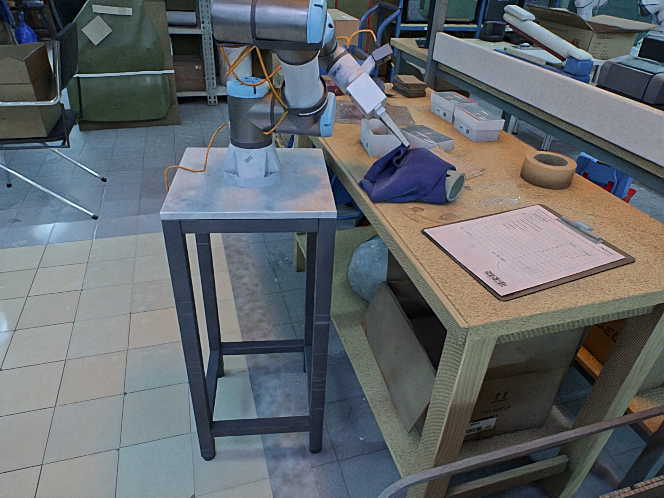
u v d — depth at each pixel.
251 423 1.281
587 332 1.064
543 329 0.839
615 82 1.218
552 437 0.747
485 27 2.341
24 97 2.036
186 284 0.985
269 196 0.967
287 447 1.376
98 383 1.534
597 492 1.306
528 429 1.235
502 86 1.485
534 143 3.720
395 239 0.865
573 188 1.096
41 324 1.749
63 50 2.014
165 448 1.353
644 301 0.776
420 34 4.605
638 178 1.139
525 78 1.382
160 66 3.413
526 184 1.101
